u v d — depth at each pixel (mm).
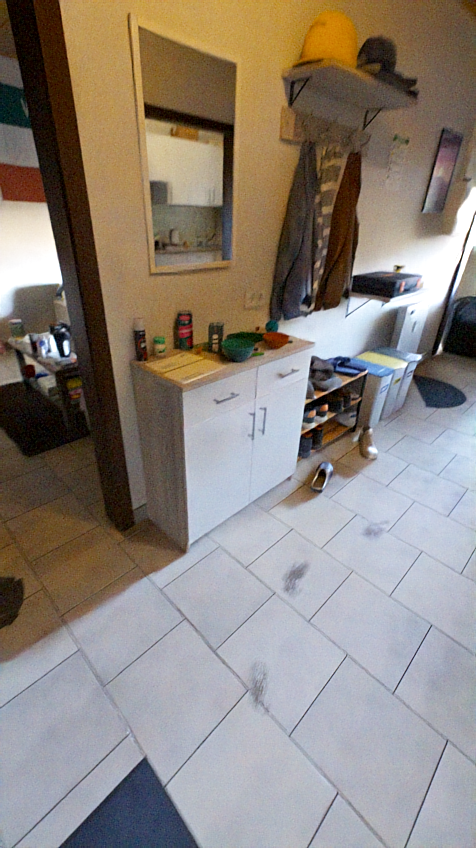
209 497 1669
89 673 1282
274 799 1024
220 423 1531
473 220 3644
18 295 3977
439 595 1585
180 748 1113
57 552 1722
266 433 1808
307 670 1309
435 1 2053
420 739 1151
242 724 1168
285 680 1280
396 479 2274
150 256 1403
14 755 1091
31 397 3058
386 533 1884
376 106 1902
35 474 2215
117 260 1335
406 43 2012
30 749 1103
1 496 2041
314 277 1992
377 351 2993
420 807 1023
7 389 3183
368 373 2596
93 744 1116
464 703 1239
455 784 1065
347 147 1957
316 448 2351
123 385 1544
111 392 1498
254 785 1047
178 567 1667
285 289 1890
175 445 1475
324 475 2257
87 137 1135
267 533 1859
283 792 1037
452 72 2435
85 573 1627
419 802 1030
